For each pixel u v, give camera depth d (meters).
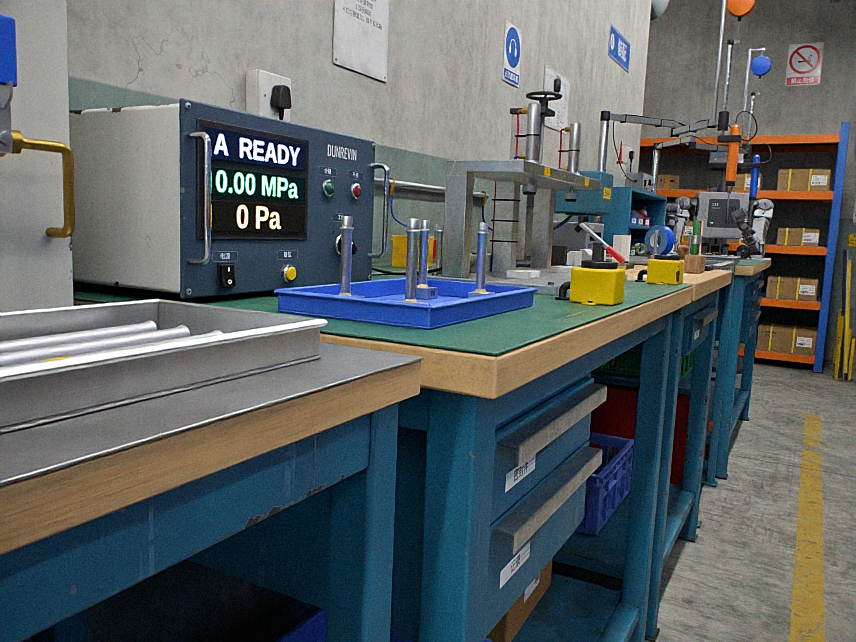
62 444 0.311
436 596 0.667
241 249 0.873
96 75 1.012
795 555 2.180
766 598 1.912
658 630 1.725
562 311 0.900
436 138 1.908
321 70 1.453
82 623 1.005
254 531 0.844
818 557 2.172
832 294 5.691
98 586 0.327
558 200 1.884
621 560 1.750
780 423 3.737
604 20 3.155
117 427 0.338
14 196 0.661
